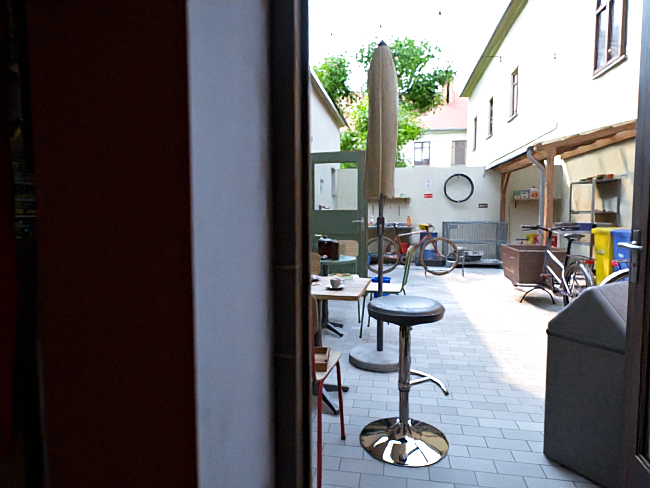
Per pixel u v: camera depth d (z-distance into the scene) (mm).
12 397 570
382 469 1868
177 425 428
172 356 424
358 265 5696
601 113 7147
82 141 425
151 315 425
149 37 405
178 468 432
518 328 4134
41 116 432
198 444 428
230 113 501
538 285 5096
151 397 431
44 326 449
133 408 436
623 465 1560
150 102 409
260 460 627
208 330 448
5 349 563
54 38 423
